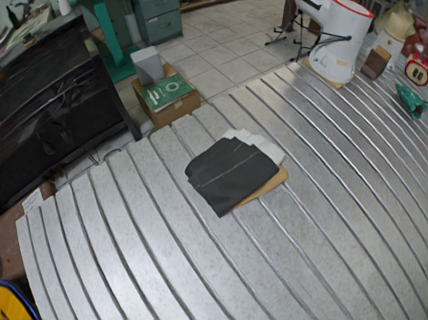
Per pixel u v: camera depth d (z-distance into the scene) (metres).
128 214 0.356
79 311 0.258
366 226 0.303
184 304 0.282
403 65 0.567
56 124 0.856
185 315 0.263
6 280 0.470
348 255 0.283
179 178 0.385
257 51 1.912
